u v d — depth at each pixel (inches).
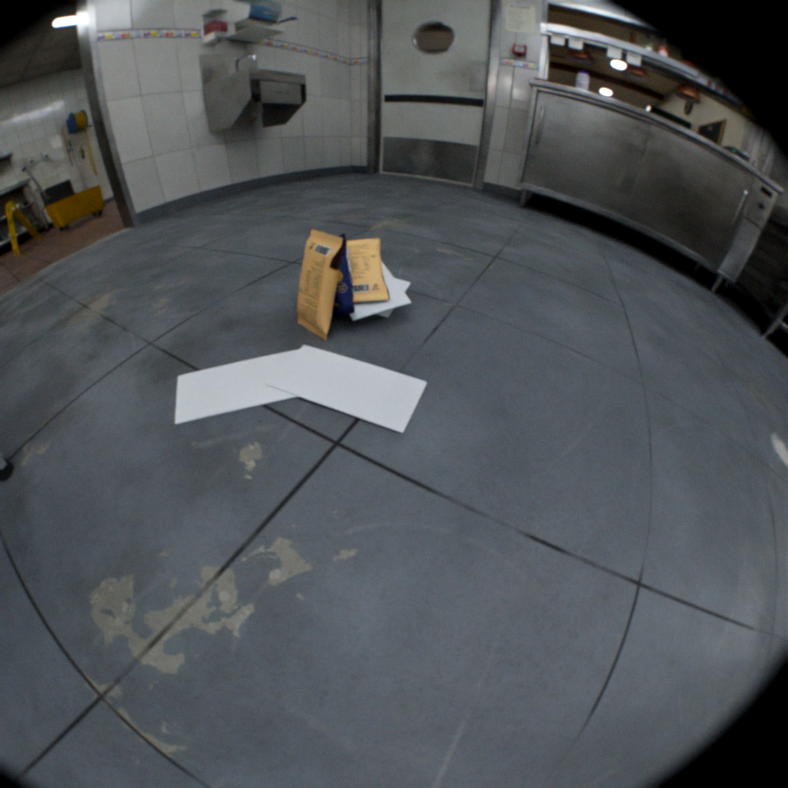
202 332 20.25
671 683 4.45
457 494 12.18
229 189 63.32
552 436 13.93
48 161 84.52
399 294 19.27
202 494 12.30
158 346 19.46
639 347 19.66
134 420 15.05
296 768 4.94
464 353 18.23
